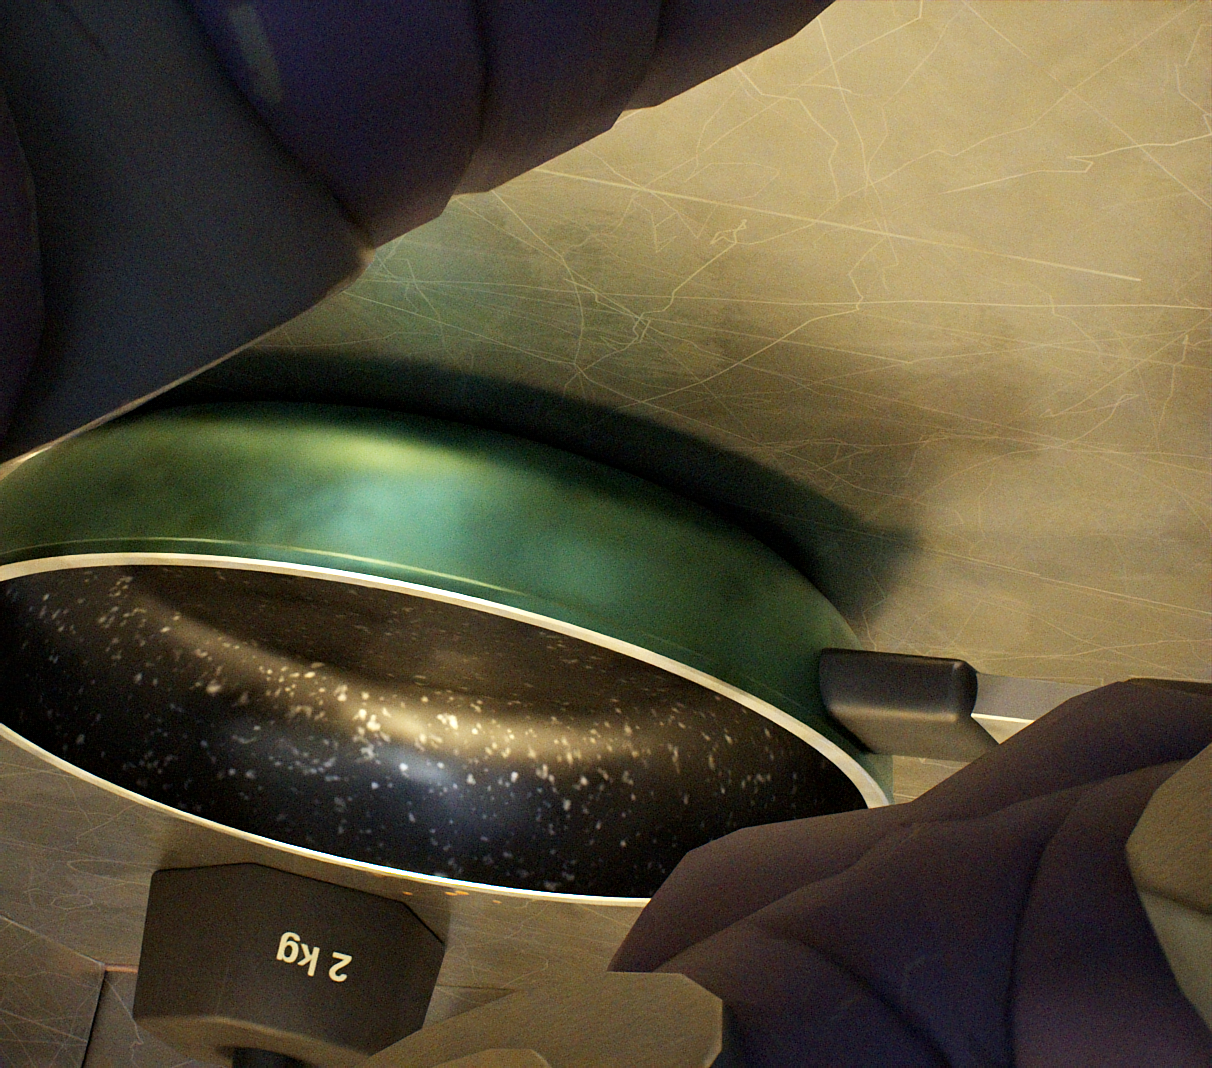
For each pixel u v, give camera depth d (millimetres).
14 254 71
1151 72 380
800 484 528
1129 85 384
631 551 507
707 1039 84
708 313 472
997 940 87
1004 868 89
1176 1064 81
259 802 676
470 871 675
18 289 71
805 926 91
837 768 606
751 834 103
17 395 74
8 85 73
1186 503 502
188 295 75
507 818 677
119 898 963
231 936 873
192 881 896
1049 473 502
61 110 74
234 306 76
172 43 76
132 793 661
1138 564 530
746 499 540
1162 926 81
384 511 501
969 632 579
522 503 505
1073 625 564
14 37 73
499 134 84
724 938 93
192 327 75
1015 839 90
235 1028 869
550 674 643
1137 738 95
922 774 668
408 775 682
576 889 665
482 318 491
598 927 864
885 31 384
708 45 87
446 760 680
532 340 495
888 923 90
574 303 479
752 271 455
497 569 497
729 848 102
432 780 681
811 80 399
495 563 497
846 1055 86
